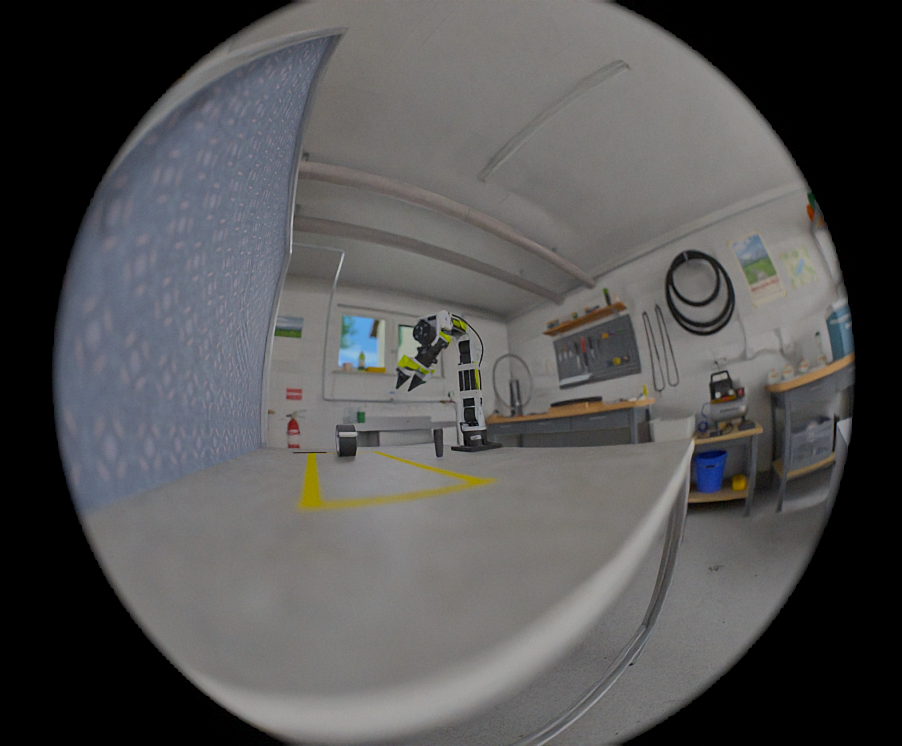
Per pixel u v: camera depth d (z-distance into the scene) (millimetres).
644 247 1733
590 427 1742
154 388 167
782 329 612
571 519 190
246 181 321
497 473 454
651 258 1697
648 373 1795
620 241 1783
